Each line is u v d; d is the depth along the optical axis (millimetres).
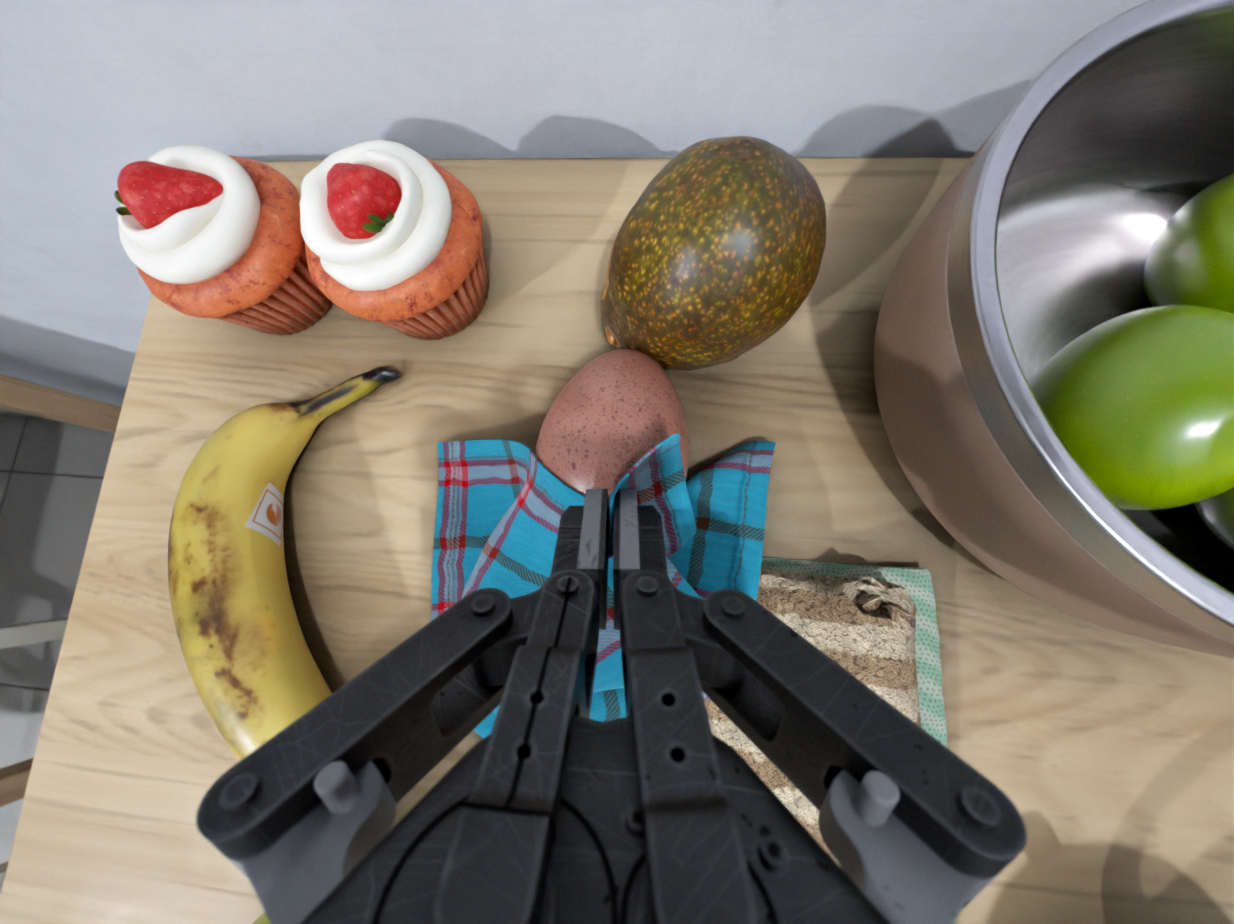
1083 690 187
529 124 253
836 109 231
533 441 224
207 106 255
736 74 218
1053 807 180
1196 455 137
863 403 214
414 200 176
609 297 189
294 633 201
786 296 160
